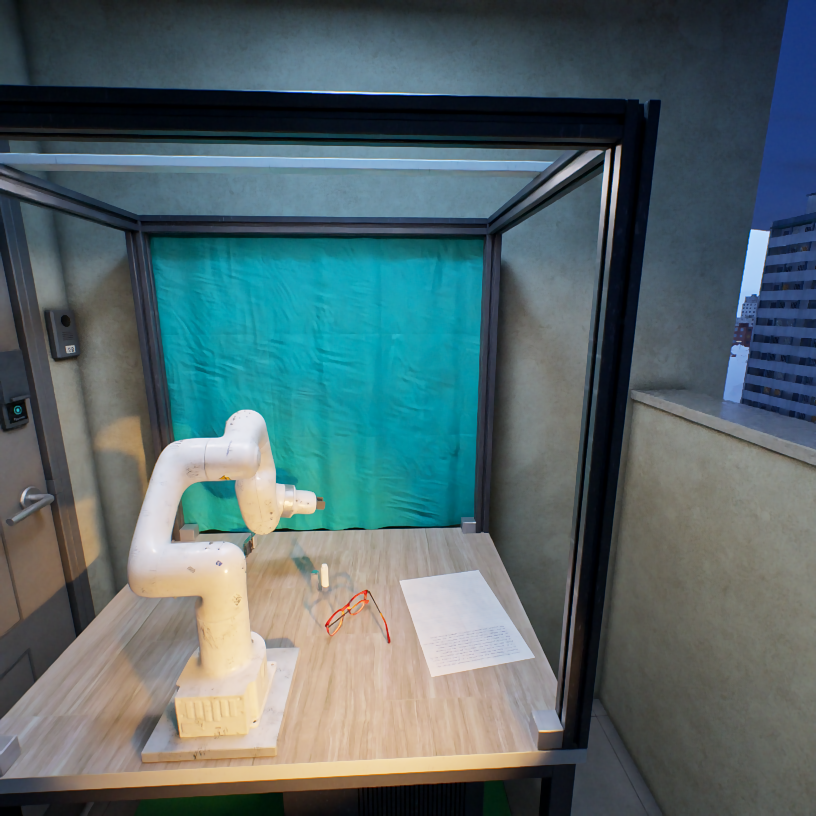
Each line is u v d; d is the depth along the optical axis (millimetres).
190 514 1313
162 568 656
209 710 666
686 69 1198
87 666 831
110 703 754
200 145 1173
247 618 721
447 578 1099
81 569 1266
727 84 1212
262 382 1240
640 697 1387
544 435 1411
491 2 1137
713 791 1081
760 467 934
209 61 1131
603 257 537
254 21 1117
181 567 658
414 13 1133
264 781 671
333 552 1216
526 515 1471
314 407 1266
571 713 659
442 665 833
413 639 898
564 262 1294
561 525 1487
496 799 1111
